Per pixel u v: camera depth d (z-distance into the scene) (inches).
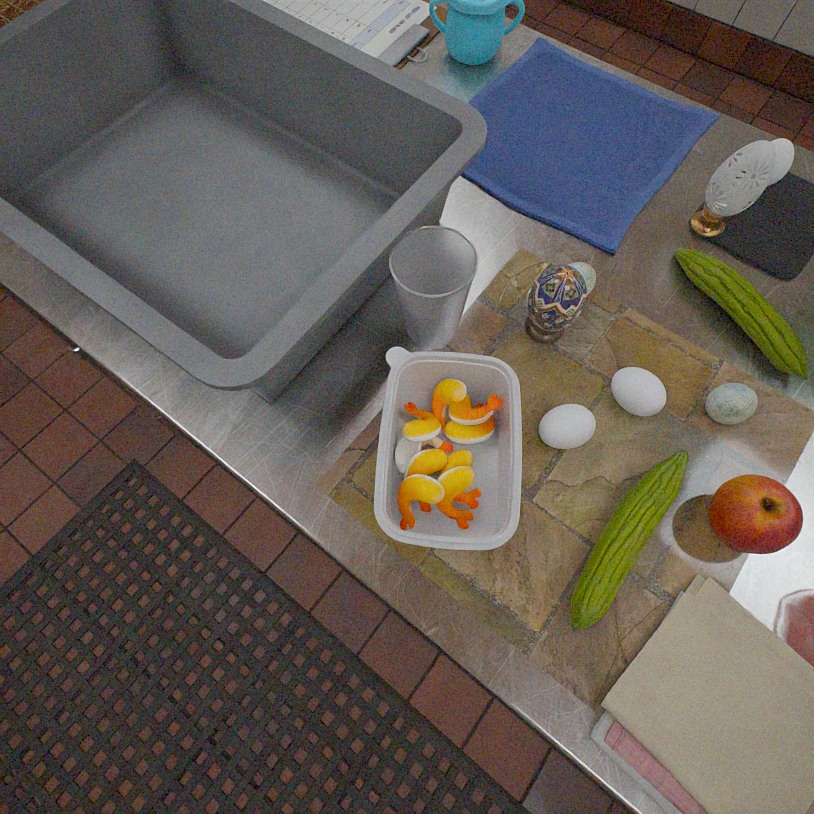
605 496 20.35
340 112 24.94
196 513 56.40
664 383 22.22
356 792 46.42
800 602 18.82
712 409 20.63
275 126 28.26
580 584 18.20
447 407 21.88
